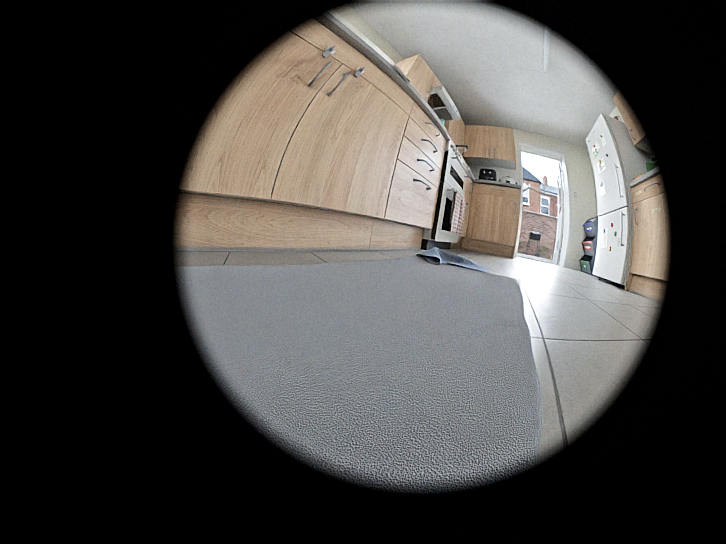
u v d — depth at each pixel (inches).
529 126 69.74
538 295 15.07
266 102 4.32
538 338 6.35
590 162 50.28
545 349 5.08
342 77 10.34
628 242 14.10
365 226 27.28
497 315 9.41
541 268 46.29
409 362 4.75
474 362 4.90
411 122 27.15
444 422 1.99
